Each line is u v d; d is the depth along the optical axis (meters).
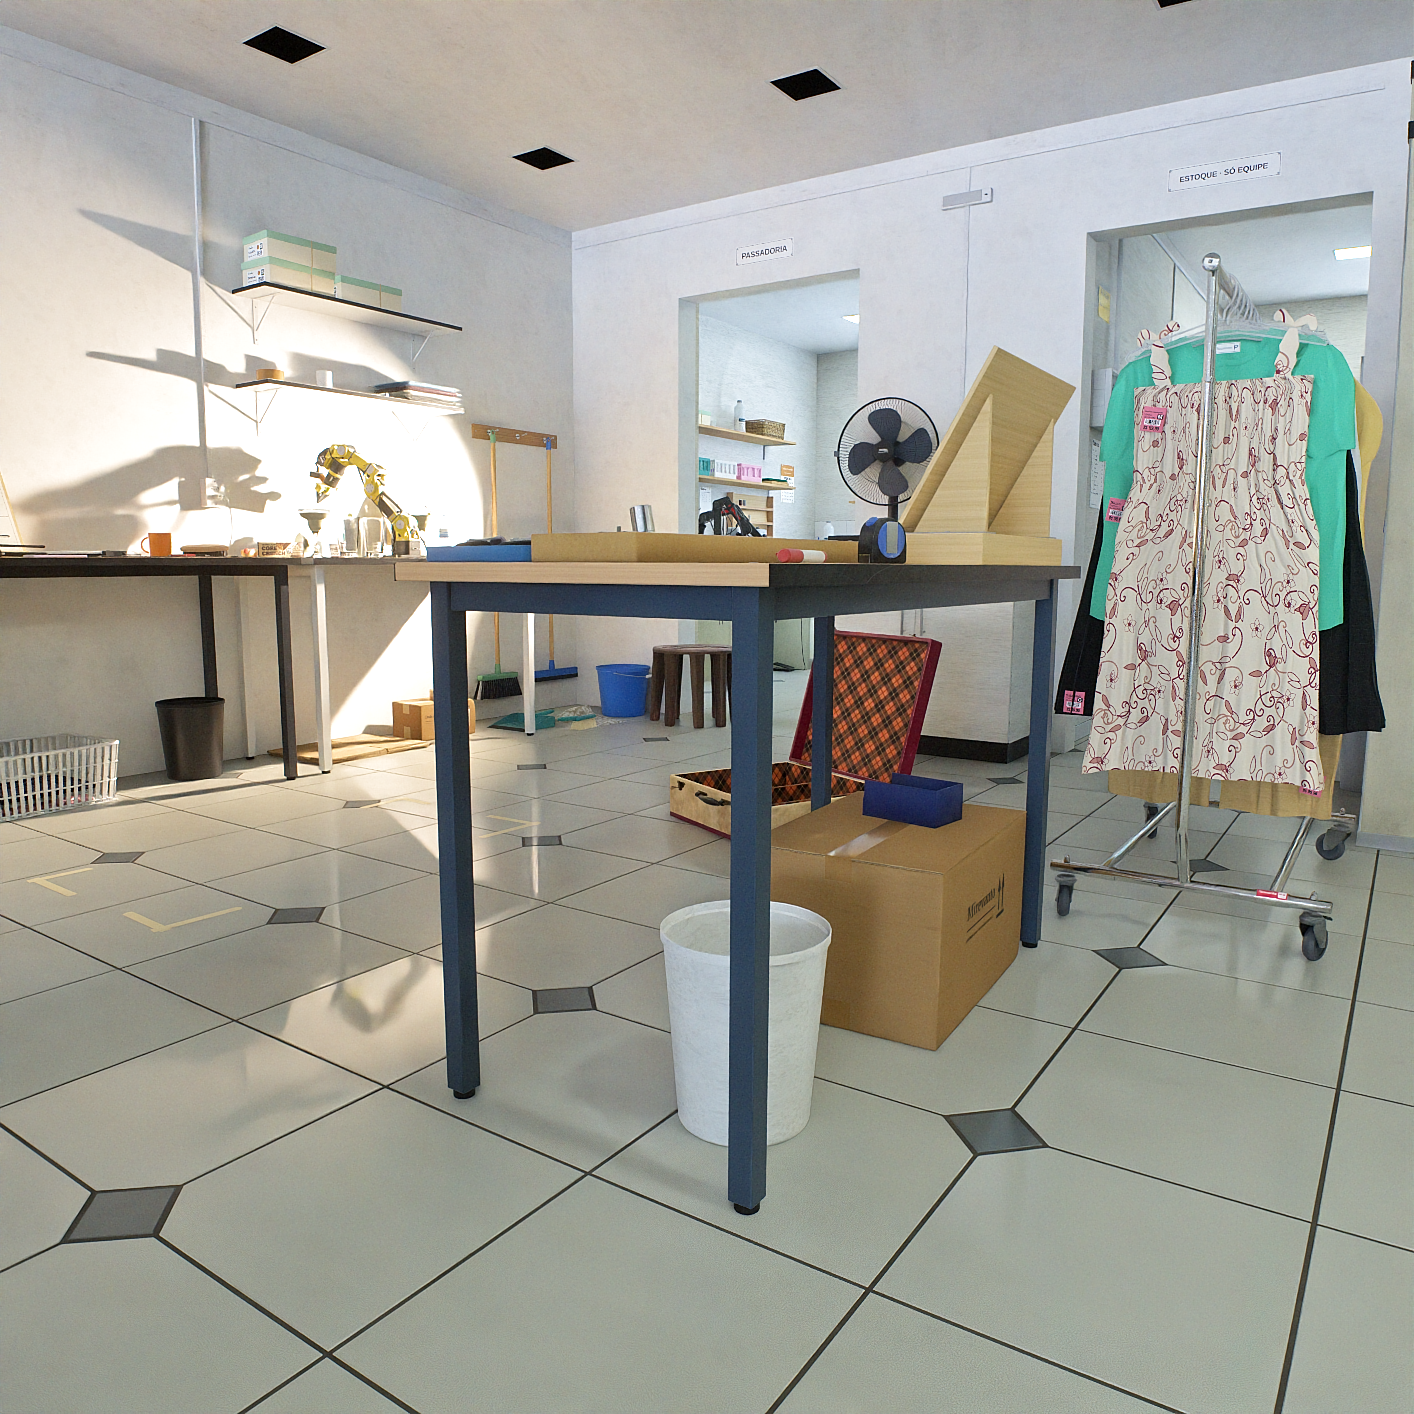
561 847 2.944
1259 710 2.122
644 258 5.356
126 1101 1.524
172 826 3.144
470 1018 1.538
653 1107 1.531
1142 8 3.243
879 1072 1.639
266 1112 1.501
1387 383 3.645
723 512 6.929
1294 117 3.703
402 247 4.706
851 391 8.730
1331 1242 1.206
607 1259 1.188
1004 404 1.771
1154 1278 1.150
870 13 3.314
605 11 3.311
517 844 2.972
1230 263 6.022
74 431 3.624
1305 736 2.075
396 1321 1.083
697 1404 0.976
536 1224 1.252
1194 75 3.690
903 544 1.552
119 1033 1.747
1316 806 2.335
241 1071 1.623
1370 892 2.540
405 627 4.907
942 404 4.570
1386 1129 1.453
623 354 5.497
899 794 1.989
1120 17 3.303
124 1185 1.313
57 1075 1.597
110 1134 1.433
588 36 3.474
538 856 2.851
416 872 2.695
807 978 1.402
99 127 3.591
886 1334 1.069
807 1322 1.087
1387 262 3.601
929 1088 1.587
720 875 2.685
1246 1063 1.659
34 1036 1.728
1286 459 2.049
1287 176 3.740
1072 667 2.429
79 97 3.525
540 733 4.918
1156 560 2.197
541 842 2.995
